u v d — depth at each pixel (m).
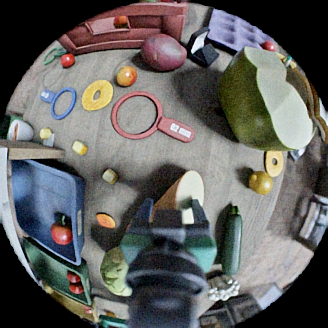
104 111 0.207
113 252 0.176
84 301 0.201
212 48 0.170
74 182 0.160
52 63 0.180
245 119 0.131
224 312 1.176
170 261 0.057
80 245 0.201
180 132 0.203
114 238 0.235
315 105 0.059
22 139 0.165
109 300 0.266
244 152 0.223
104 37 0.145
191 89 0.208
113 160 0.218
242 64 0.091
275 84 0.075
